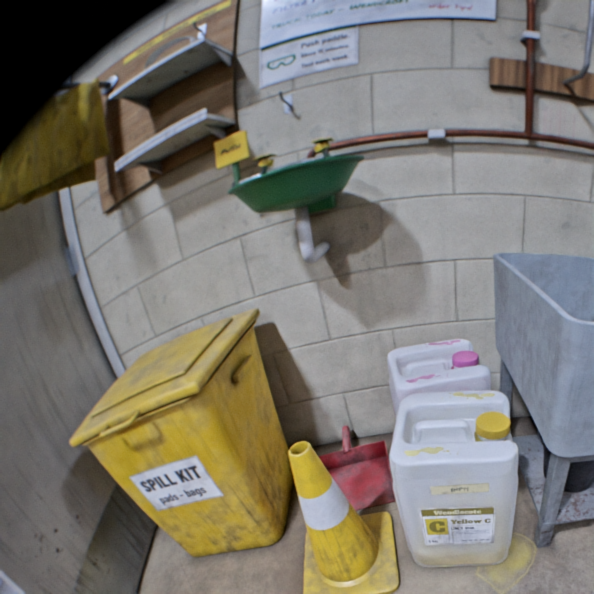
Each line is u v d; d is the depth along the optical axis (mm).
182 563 953
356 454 1197
